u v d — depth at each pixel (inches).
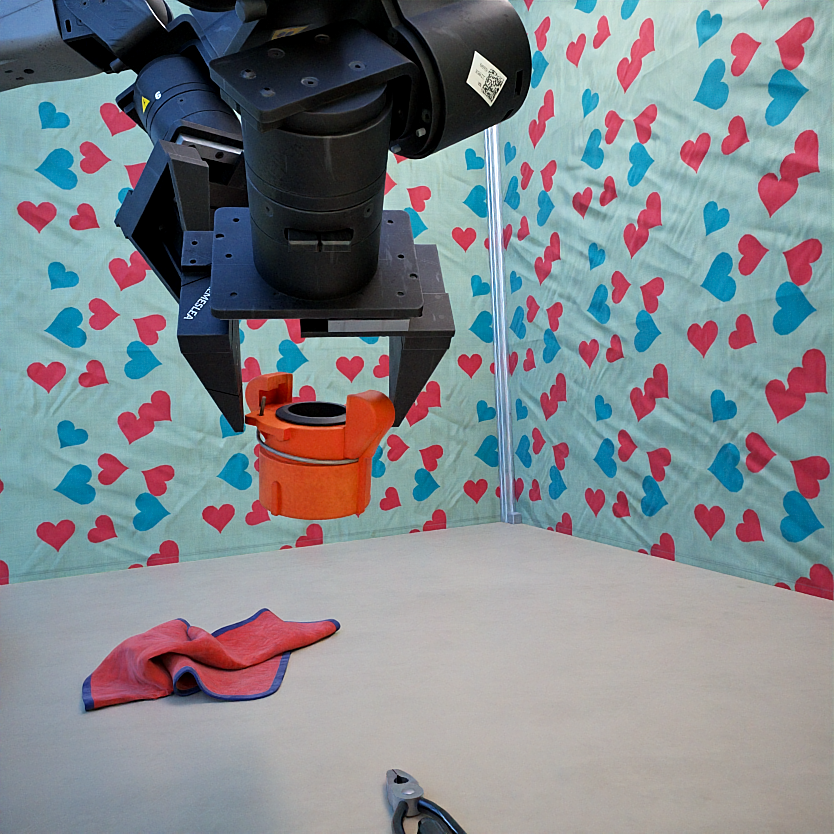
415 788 15.43
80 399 39.76
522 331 48.12
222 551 42.84
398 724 19.40
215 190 18.91
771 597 29.39
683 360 35.14
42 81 22.24
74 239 39.62
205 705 21.26
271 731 19.34
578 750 17.51
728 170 32.10
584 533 43.09
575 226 42.33
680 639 24.96
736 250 31.93
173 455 41.72
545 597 30.96
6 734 19.93
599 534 41.79
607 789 15.73
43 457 39.03
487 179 49.74
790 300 29.61
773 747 17.21
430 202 48.27
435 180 48.42
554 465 45.56
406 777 15.96
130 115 20.77
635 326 38.11
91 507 39.99
